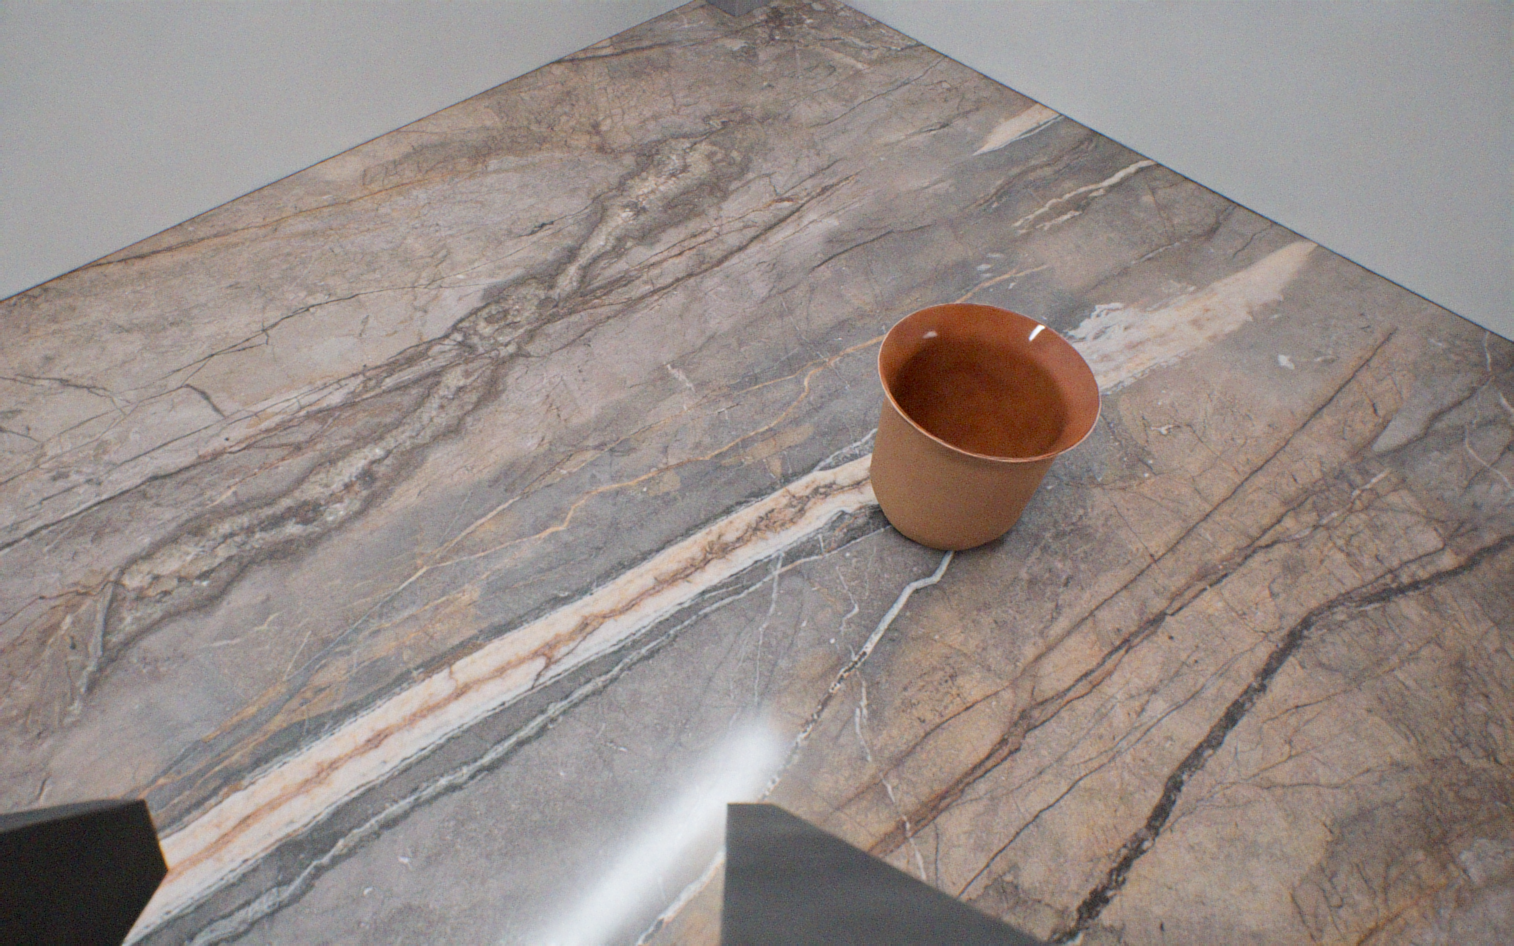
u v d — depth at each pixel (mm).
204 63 516
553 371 508
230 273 535
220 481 450
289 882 347
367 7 565
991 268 585
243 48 527
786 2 766
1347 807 393
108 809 103
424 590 423
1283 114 595
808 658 416
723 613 426
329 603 416
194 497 444
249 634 405
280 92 556
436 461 466
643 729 391
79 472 448
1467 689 431
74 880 98
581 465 471
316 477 456
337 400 485
